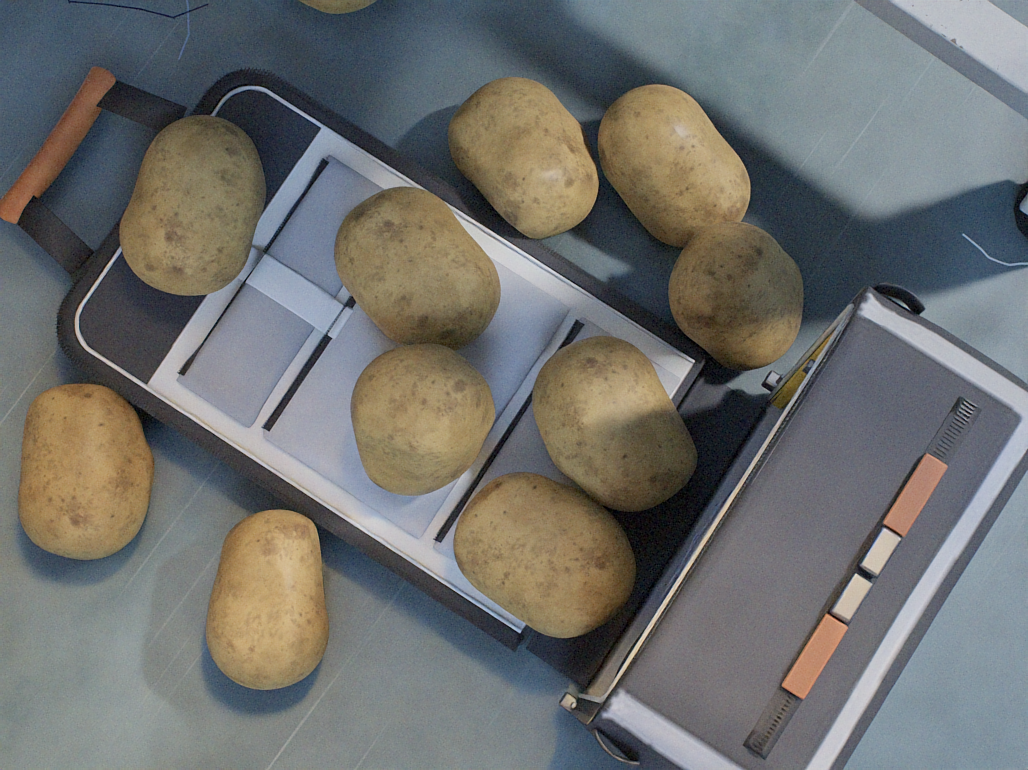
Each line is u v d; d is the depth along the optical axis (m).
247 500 1.160
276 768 1.139
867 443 0.829
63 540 1.102
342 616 1.151
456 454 1.043
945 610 1.152
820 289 1.178
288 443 1.112
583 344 1.074
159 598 1.152
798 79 1.196
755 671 0.816
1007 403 0.838
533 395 1.080
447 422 1.025
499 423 1.121
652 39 1.199
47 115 1.191
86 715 1.142
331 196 1.132
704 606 0.821
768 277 1.093
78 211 1.183
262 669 1.086
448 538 1.106
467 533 1.061
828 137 1.191
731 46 1.199
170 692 1.144
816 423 0.831
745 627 0.819
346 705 1.144
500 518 1.054
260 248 1.135
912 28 1.038
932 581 0.836
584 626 1.050
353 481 1.109
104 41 1.198
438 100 1.193
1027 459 0.847
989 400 0.836
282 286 1.124
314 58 1.197
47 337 1.173
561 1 1.202
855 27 1.201
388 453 1.043
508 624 1.104
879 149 1.190
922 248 1.182
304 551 1.095
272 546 1.086
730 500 0.836
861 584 0.815
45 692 1.144
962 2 1.026
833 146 1.190
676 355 1.127
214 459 1.163
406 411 1.021
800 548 0.823
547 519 1.050
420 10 1.201
